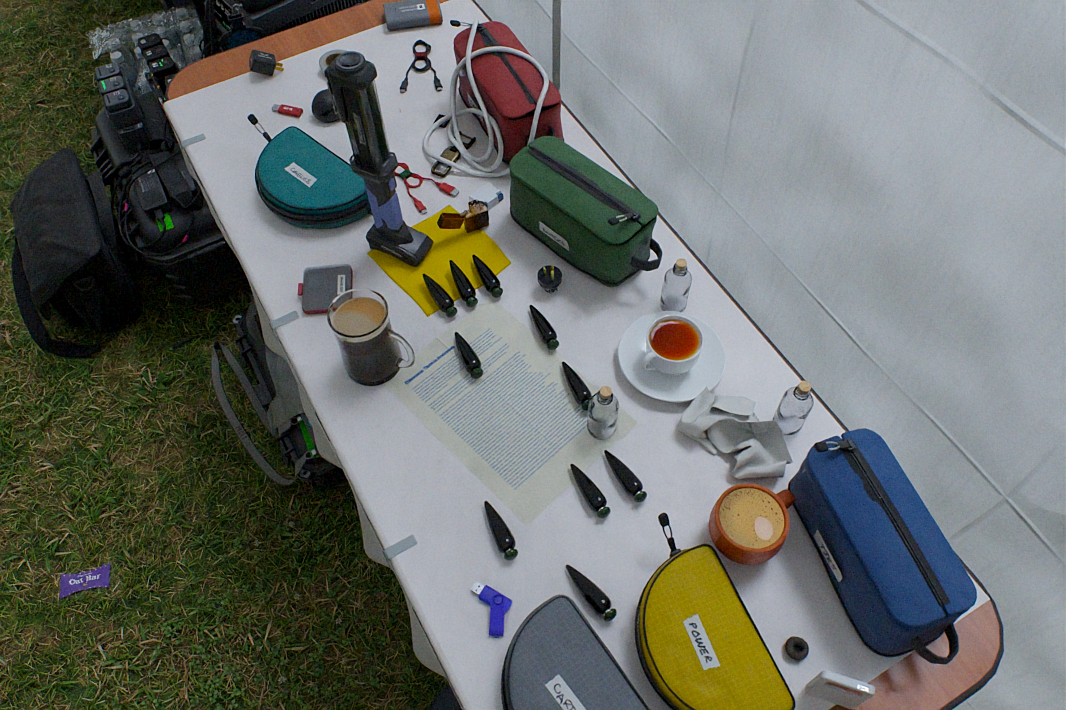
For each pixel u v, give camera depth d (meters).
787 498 1.056
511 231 1.369
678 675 0.956
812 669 1.006
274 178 1.367
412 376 1.226
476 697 0.994
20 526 1.897
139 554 1.859
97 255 1.974
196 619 1.773
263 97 1.543
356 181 1.361
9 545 1.874
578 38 1.678
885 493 0.991
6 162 2.484
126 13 2.845
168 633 1.748
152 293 2.236
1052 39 0.827
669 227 1.372
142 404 2.059
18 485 1.938
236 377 2.097
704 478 1.137
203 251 1.998
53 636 1.768
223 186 1.428
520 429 1.179
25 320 2.193
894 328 1.216
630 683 0.953
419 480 1.140
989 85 0.912
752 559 1.020
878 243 1.173
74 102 2.602
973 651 1.016
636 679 1.002
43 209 2.030
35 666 1.724
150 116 2.144
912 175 1.065
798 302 1.401
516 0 1.854
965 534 1.276
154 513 1.910
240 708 1.689
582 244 1.253
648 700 0.990
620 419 1.185
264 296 1.306
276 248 1.356
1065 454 1.036
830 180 1.200
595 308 1.287
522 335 1.262
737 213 1.450
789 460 1.129
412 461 1.155
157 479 1.954
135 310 2.165
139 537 1.880
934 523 0.982
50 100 2.636
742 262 1.503
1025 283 0.982
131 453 1.989
